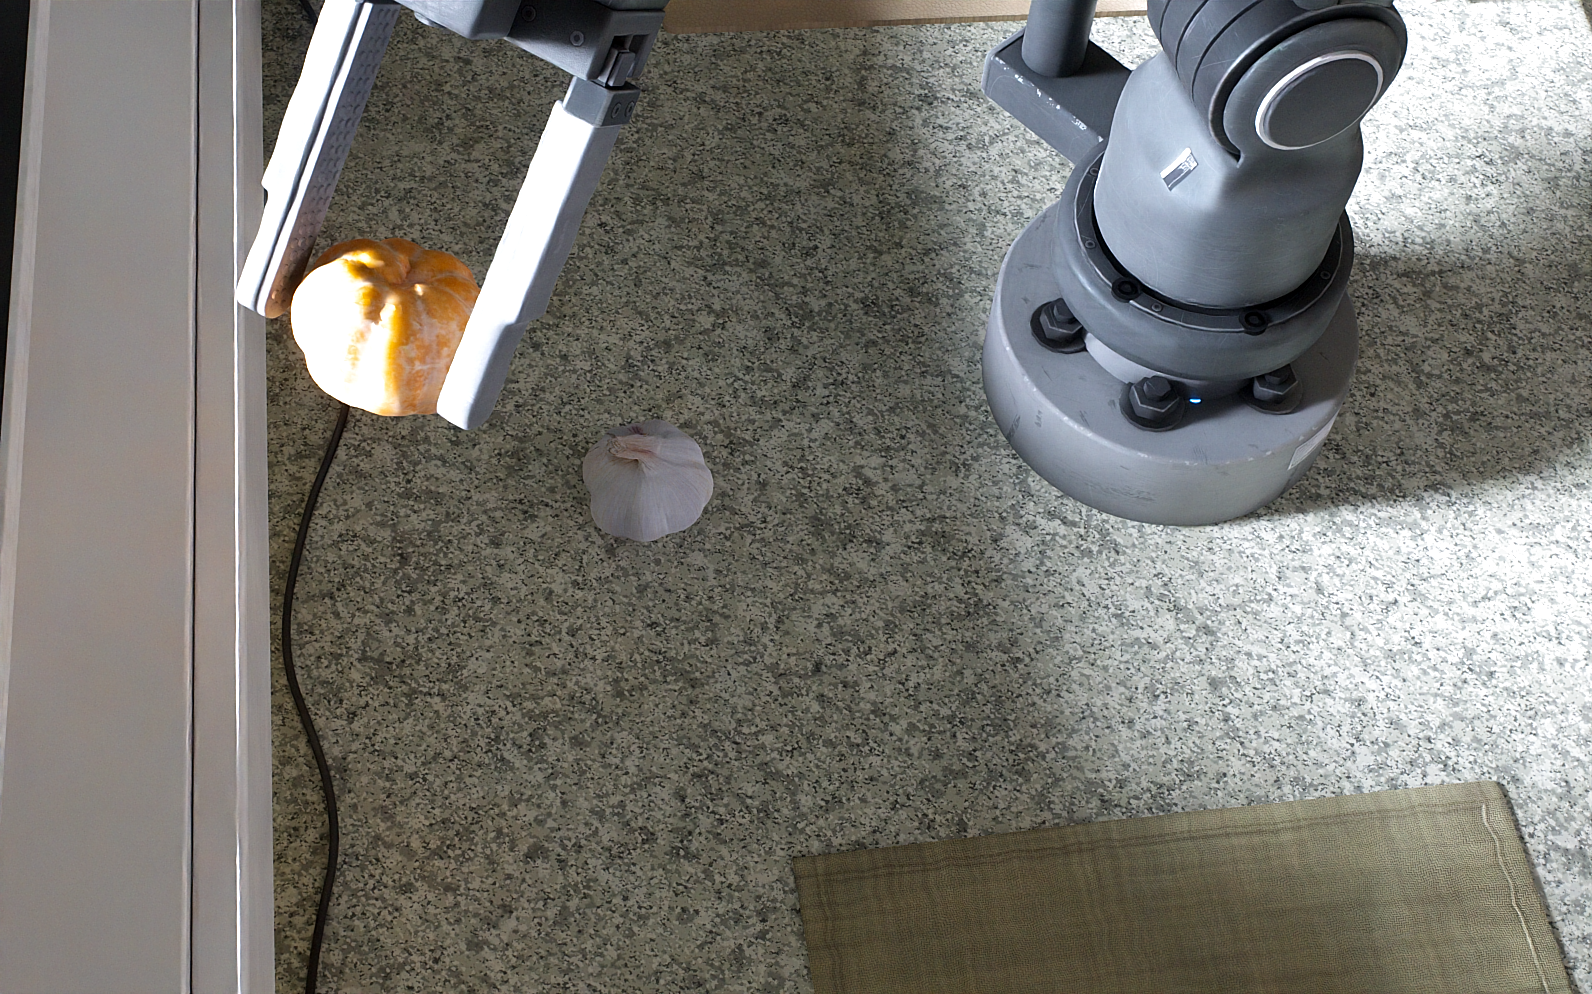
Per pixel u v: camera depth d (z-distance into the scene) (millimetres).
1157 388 823
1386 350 913
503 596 828
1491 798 797
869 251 931
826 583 838
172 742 657
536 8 563
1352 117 717
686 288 916
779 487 862
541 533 845
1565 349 917
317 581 829
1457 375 907
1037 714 810
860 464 869
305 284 618
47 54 813
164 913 627
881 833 780
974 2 1013
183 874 634
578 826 777
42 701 663
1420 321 923
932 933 759
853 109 977
